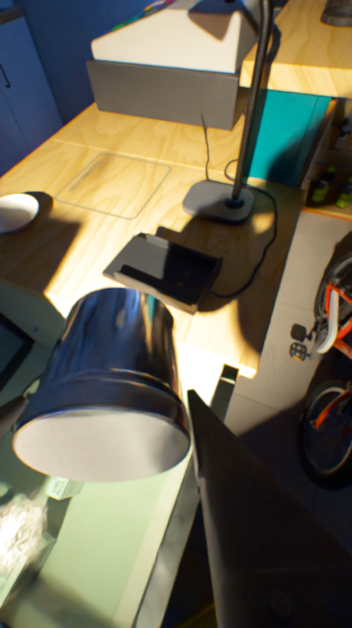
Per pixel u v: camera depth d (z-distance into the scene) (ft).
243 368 1.084
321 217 5.886
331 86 1.183
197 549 3.076
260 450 3.570
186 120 2.090
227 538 0.213
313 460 3.142
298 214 1.535
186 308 1.158
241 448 0.314
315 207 4.949
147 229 1.523
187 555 3.049
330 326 3.571
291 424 3.720
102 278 1.348
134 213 1.602
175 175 1.788
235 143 1.967
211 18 1.595
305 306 4.711
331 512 3.195
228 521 0.226
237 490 0.256
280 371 4.120
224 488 0.259
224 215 1.484
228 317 1.198
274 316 4.632
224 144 1.966
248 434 3.678
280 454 3.535
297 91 1.243
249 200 1.542
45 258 1.439
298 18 1.535
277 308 4.714
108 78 2.064
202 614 2.495
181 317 1.208
